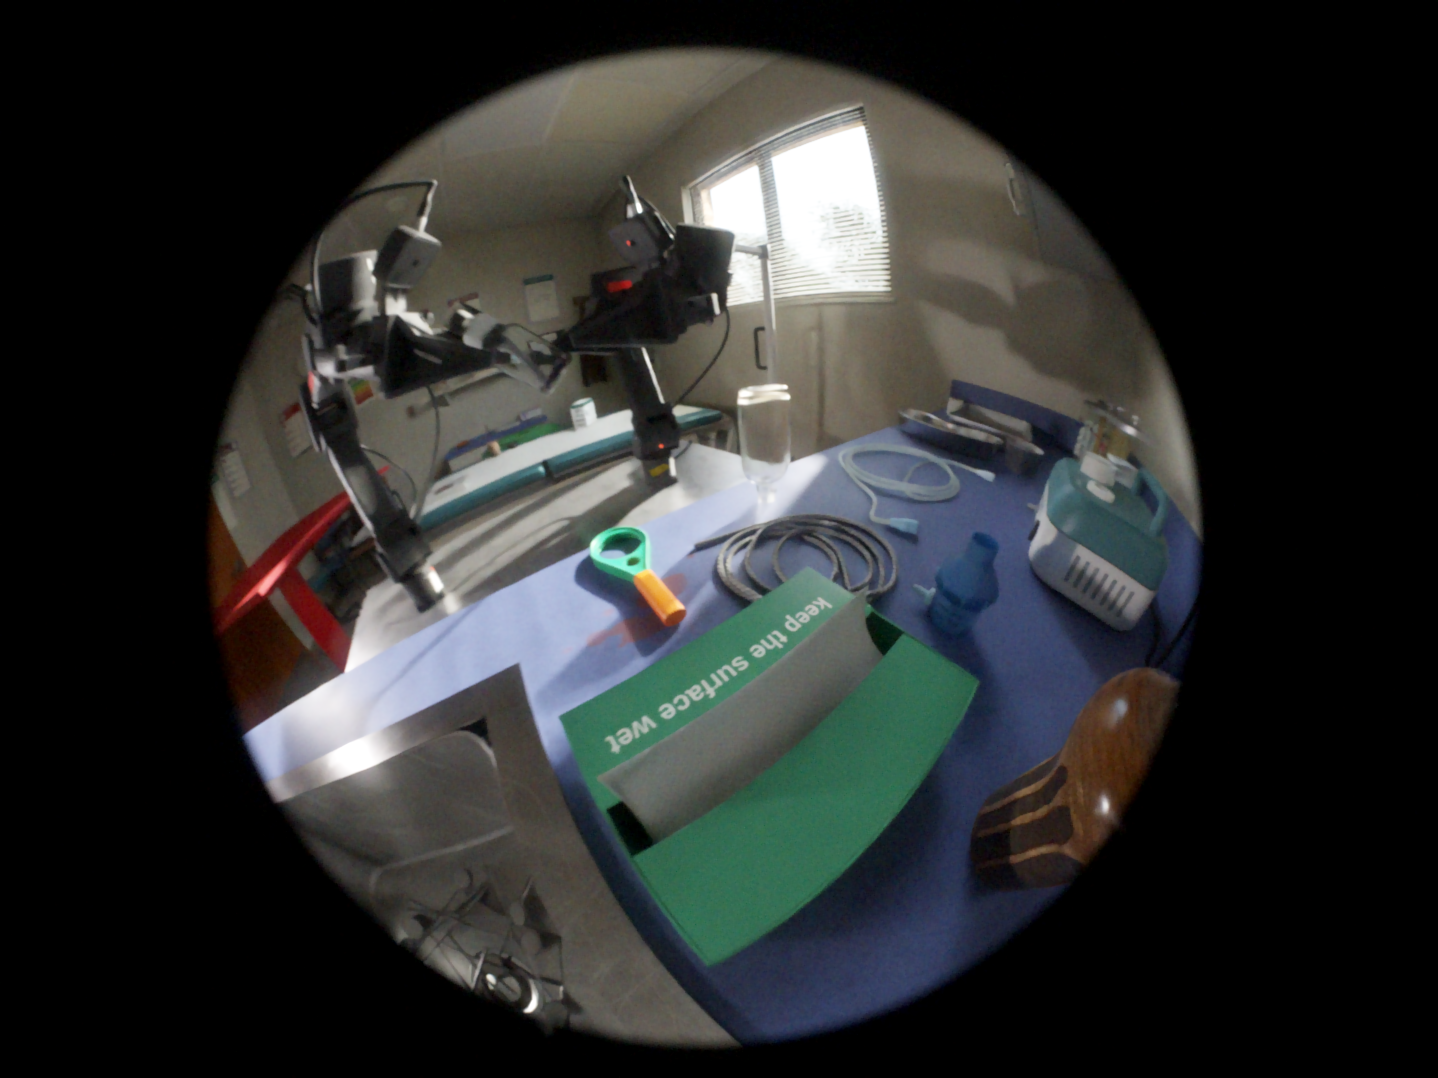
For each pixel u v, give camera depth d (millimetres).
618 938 70
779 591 183
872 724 111
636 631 235
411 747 142
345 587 1864
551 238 1777
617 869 103
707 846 82
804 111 416
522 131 504
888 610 220
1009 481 372
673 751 105
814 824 83
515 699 185
